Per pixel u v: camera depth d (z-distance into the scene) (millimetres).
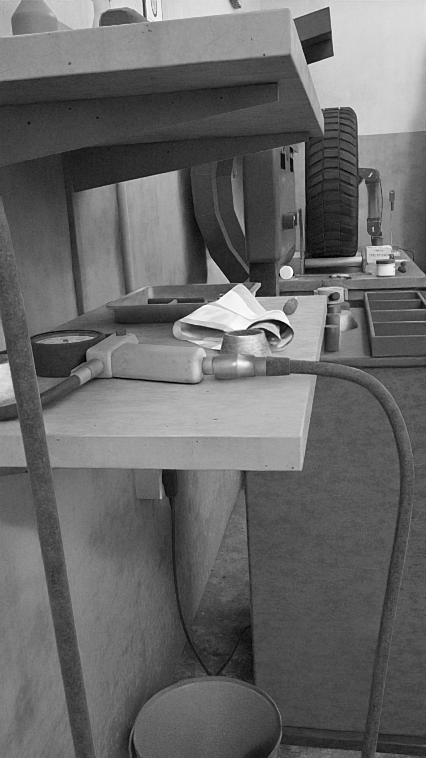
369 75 3885
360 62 3876
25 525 1011
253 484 1471
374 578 1479
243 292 1034
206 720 1471
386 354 1335
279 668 1575
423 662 1510
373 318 1615
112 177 1153
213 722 1472
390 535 1449
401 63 3843
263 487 1469
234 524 2696
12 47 505
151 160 1136
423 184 3982
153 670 1663
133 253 1535
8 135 639
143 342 933
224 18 476
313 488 1451
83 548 1231
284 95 668
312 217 2703
